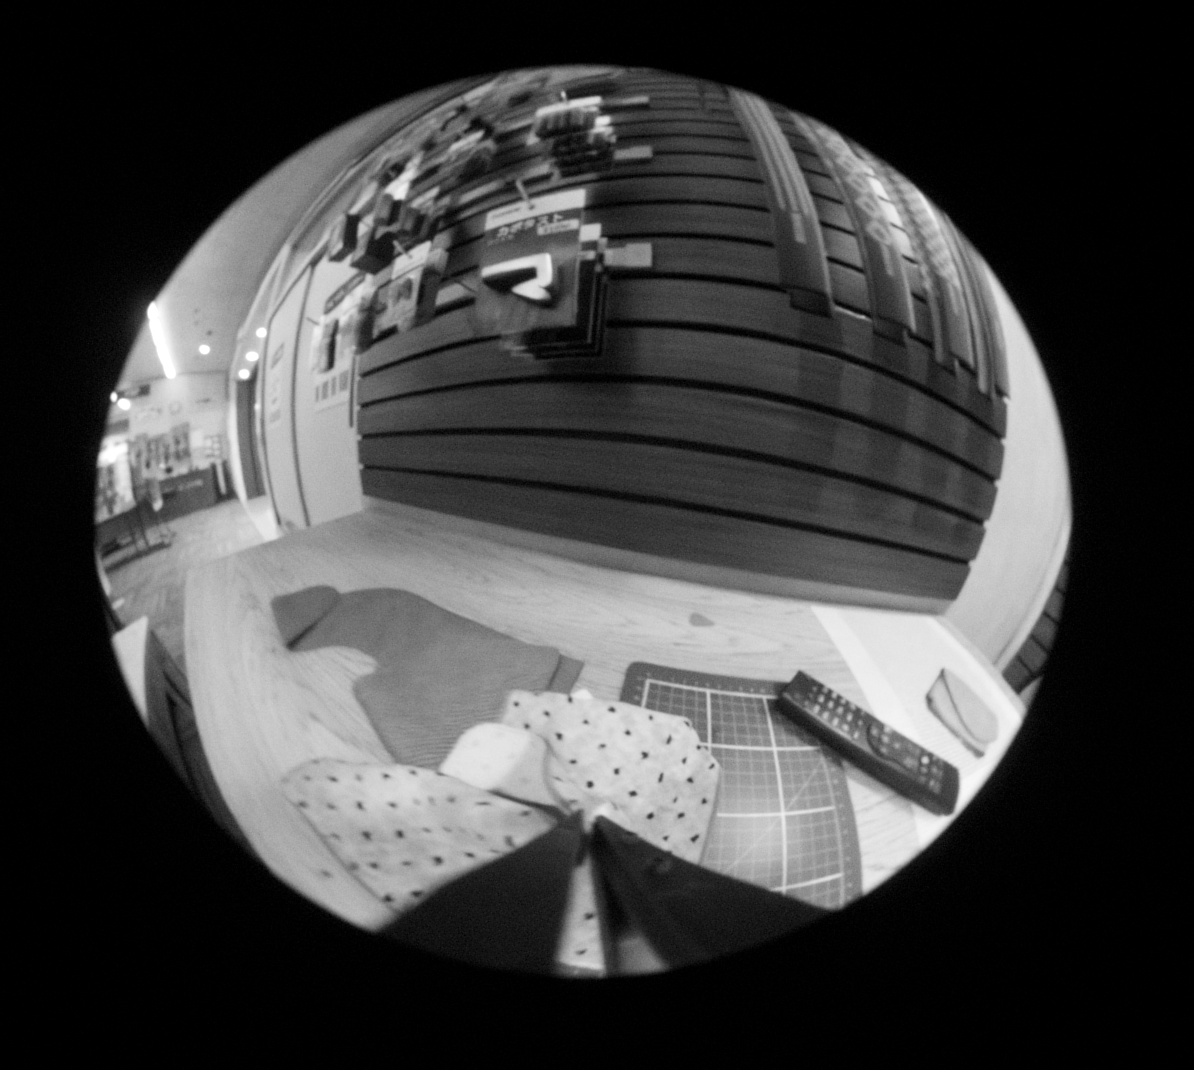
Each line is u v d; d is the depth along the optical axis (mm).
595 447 307
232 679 75
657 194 158
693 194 145
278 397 734
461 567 329
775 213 89
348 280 420
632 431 287
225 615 123
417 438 395
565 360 282
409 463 419
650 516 311
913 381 141
